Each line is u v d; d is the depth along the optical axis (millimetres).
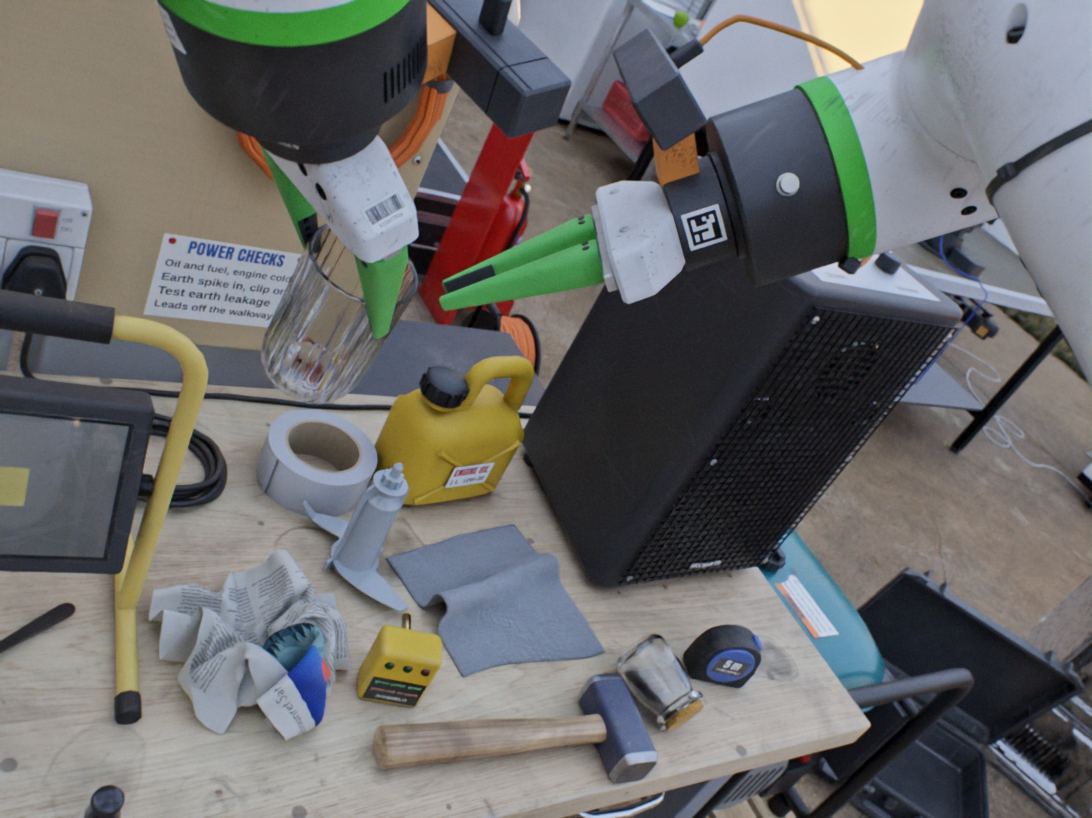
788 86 3235
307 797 728
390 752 761
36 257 820
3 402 618
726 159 492
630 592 1090
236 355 1117
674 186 516
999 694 2410
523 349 2668
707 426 925
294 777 736
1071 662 2413
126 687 716
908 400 3824
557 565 1046
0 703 681
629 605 1071
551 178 4730
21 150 815
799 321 862
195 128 866
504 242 2994
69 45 775
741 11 3433
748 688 1051
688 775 930
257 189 933
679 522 1007
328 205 419
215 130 875
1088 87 340
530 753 852
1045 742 2487
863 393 1003
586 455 1078
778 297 854
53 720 689
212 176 904
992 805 2452
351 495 967
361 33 329
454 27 416
